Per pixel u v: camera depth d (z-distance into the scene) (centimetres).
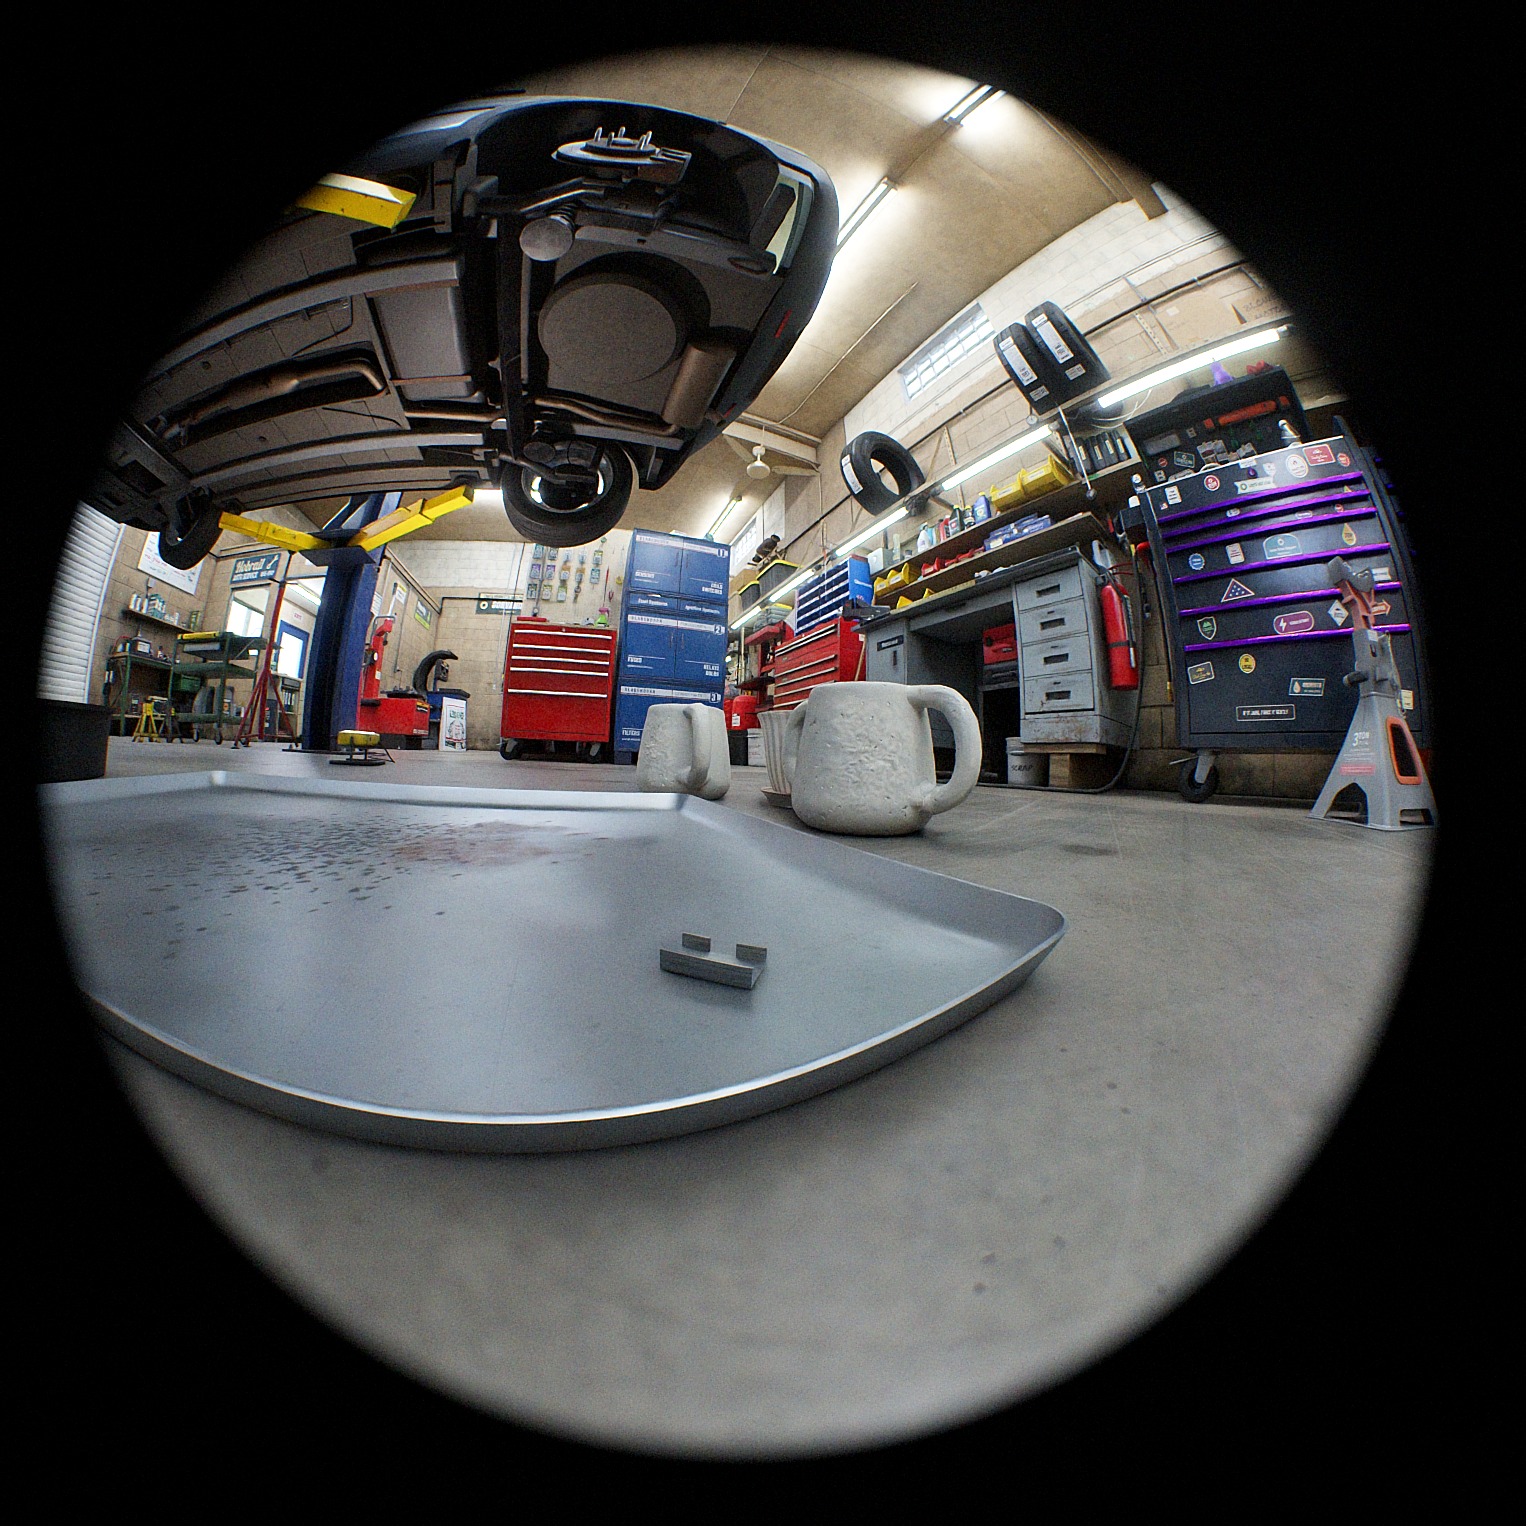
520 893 21.6
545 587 294.1
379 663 373.7
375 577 184.8
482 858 27.3
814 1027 11.4
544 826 42.5
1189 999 7.7
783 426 397.8
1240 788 88.6
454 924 15.8
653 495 558.9
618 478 162.4
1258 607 47.4
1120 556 141.2
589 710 267.3
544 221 34.8
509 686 246.3
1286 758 66.4
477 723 655.7
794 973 15.2
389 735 361.3
